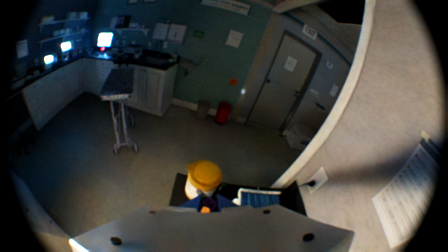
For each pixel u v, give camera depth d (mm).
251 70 2367
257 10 1762
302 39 1960
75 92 1498
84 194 655
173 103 2709
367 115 298
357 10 560
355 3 484
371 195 172
